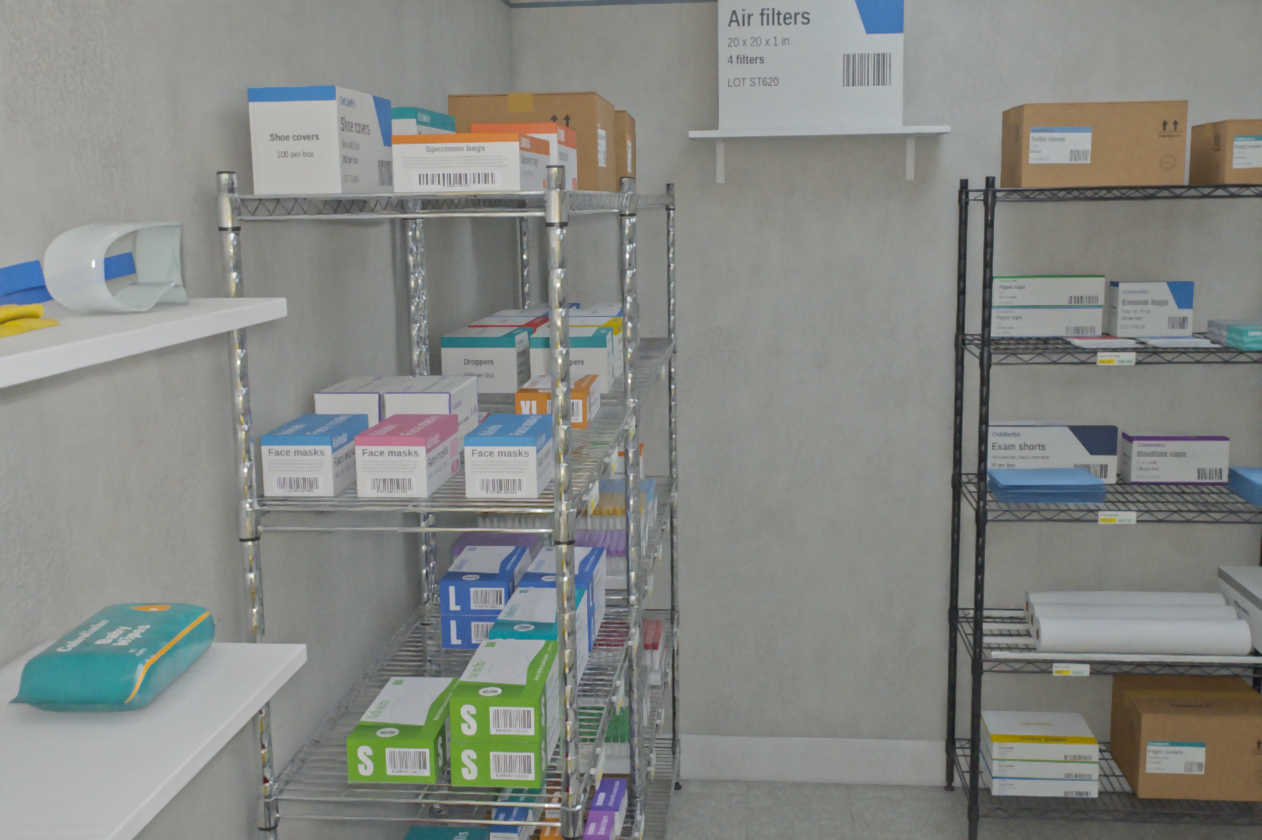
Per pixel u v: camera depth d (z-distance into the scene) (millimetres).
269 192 1734
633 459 2562
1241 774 3494
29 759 1020
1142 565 3826
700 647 3995
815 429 3854
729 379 3855
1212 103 3605
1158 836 3648
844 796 3919
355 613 2304
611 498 3071
